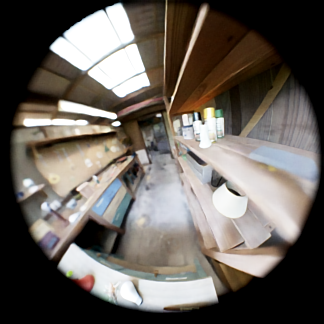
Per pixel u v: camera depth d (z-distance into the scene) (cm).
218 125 35.0
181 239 54.5
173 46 15.1
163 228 72.7
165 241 55.4
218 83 21.8
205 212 29.2
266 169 7.6
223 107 37.6
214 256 13.4
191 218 77.6
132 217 94.4
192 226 66.5
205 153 24.7
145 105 145.5
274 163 6.6
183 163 88.9
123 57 46.2
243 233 12.0
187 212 88.4
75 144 67.2
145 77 106.9
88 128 95.7
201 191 43.5
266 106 11.6
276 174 5.3
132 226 78.4
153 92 180.3
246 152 15.9
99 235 46.6
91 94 79.0
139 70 82.5
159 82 134.7
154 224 80.2
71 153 59.6
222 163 16.1
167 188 151.2
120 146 205.8
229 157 17.3
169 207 105.2
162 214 94.9
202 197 38.9
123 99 148.8
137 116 210.4
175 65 28.6
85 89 60.7
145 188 166.2
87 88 60.6
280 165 5.3
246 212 18.4
